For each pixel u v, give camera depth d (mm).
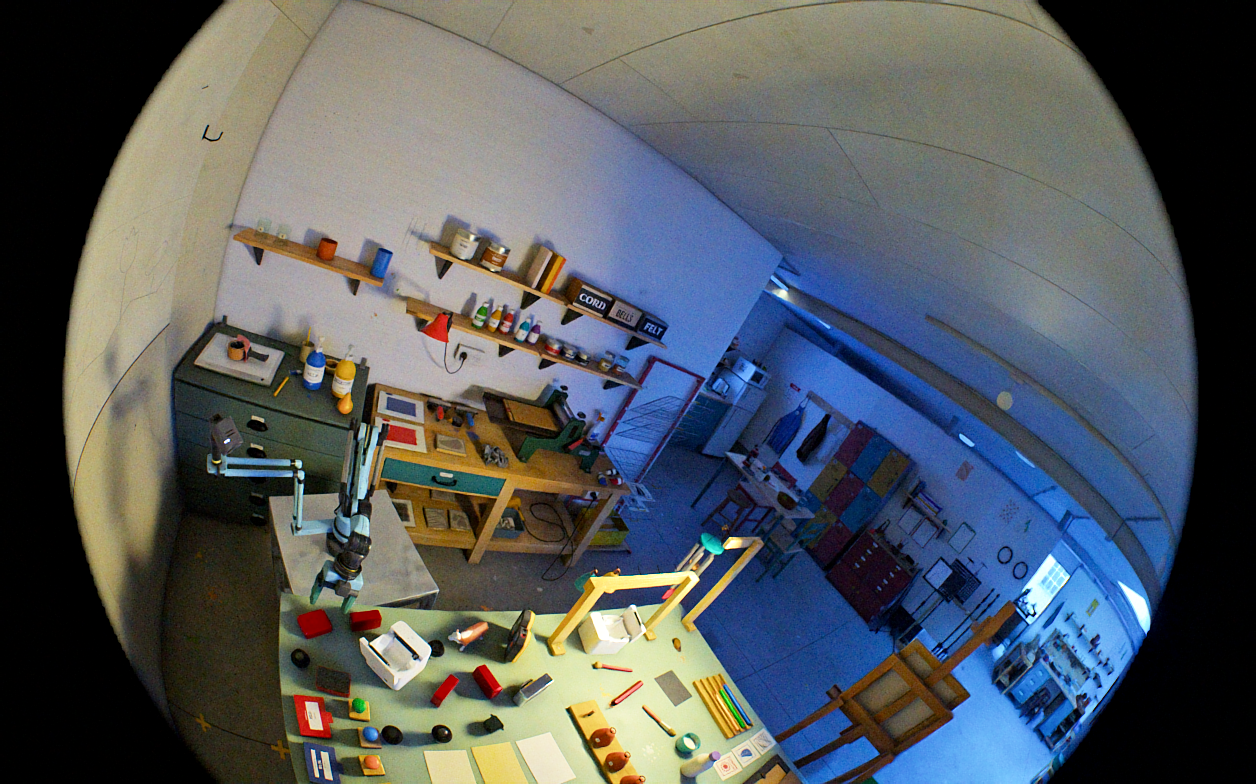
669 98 1239
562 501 2958
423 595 1145
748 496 4409
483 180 1710
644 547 3321
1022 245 657
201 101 414
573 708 951
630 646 1299
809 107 826
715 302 2737
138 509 620
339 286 1629
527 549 2402
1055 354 913
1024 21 129
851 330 3309
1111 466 963
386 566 1141
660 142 1817
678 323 2692
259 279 1380
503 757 692
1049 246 556
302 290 1535
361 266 1603
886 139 741
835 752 1918
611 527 3151
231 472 661
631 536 3372
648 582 1209
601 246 2172
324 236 1472
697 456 5944
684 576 1300
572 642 1199
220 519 1305
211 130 587
